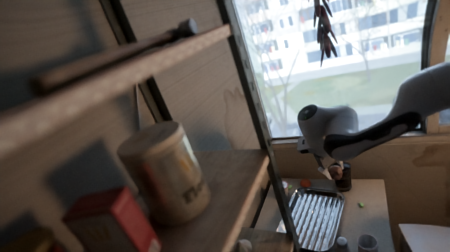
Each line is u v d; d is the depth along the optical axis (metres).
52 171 0.457
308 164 1.338
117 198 0.358
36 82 0.246
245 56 0.516
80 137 0.513
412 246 0.924
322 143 0.808
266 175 1.406
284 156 1.379
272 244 0.723
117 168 0.584
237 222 0.434
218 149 0.981
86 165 0.519
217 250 0.389
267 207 1.219
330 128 0.724
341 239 0.818
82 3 0.535
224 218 0.448
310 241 0.969
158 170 0.421
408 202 1.195
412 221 1.239
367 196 1.071
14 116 0.168
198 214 0.480
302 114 0.778
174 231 0.460
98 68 0.313
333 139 0.684
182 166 0.444
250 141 1.256
